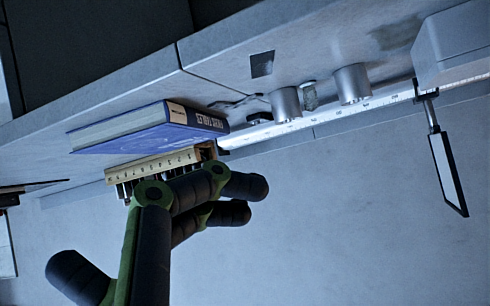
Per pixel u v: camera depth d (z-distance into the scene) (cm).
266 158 94.8
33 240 143.3
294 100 44.6
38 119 38.0
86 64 57.1
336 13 24.7
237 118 59.9
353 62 39.8
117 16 68.0
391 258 81.5
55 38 52.4
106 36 63.5
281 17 25.0
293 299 93.0
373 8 25.4
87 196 123.6
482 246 73.4
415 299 79.6
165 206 12.0
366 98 42.7
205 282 105.7
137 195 11.9
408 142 78.8
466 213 46.8
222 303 103.2
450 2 28.0
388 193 81.2
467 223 74.3
